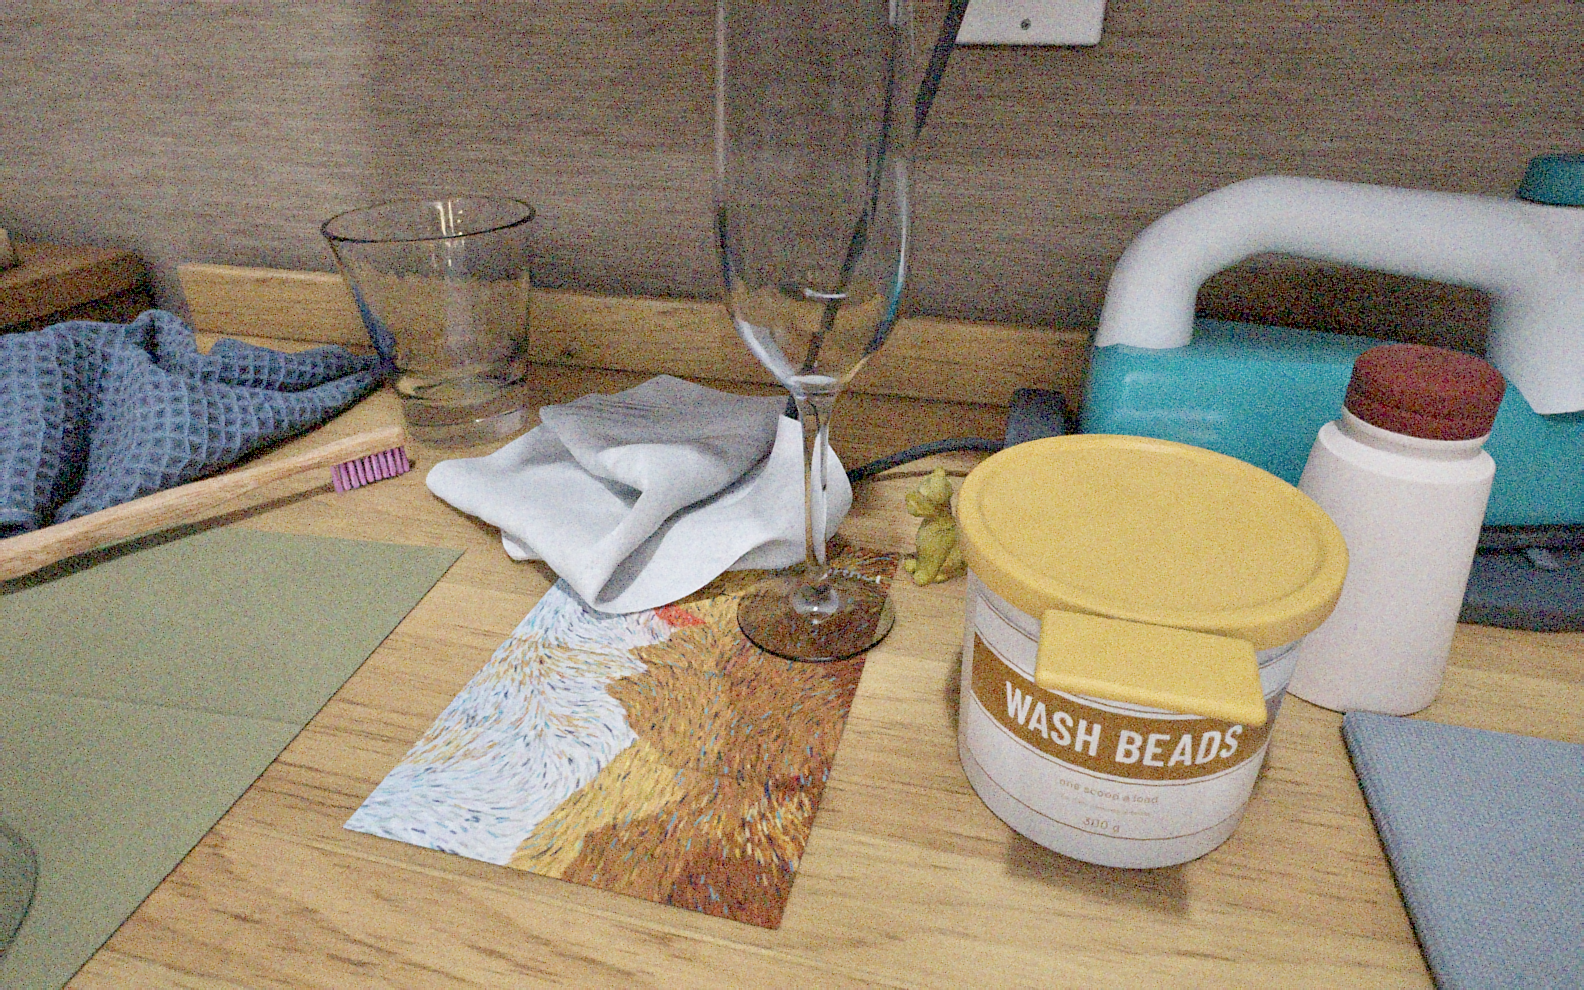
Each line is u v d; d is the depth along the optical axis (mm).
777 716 299
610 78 508
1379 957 224
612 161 530
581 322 555
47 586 367
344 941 230
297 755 286
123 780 277
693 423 455
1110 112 453
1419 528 269
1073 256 489
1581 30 394
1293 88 429
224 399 452
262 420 461
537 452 461
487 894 242
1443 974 214
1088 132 460
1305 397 346
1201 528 239
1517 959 214
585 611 349
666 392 532
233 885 245
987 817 263
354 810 267
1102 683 185
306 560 382
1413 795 257
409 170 565
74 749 288
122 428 443
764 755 284
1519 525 354
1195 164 454
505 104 531
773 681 314
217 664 323
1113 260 484
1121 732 223
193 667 322
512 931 232
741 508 375
